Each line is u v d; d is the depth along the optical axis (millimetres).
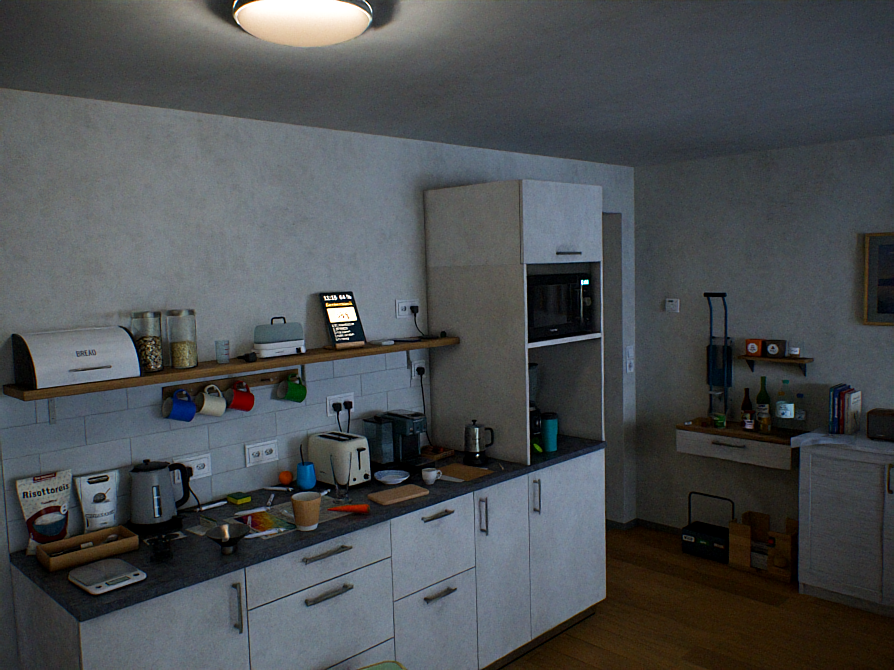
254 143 3054
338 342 3204
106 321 2679
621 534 5041
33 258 2506
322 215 3299
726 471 4728
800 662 3397
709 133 3722
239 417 3052
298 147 3199
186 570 2303
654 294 4979
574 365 3865
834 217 4164
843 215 4131
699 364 4796
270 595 2473
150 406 2796
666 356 4955
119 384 2499
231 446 3033
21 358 2385
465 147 3897
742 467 4653
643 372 5085
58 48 2017
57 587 2206
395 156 3573
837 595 3956
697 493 4692
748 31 2045
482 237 3454
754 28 2020
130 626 2154
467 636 3147
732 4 1822
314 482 3087
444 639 3052
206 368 2724
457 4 1766
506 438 3453
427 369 3767
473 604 3164
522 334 3335
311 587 2586
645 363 5069
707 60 2335
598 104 2949
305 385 3266
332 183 3329
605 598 4095
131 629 2157
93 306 2646
